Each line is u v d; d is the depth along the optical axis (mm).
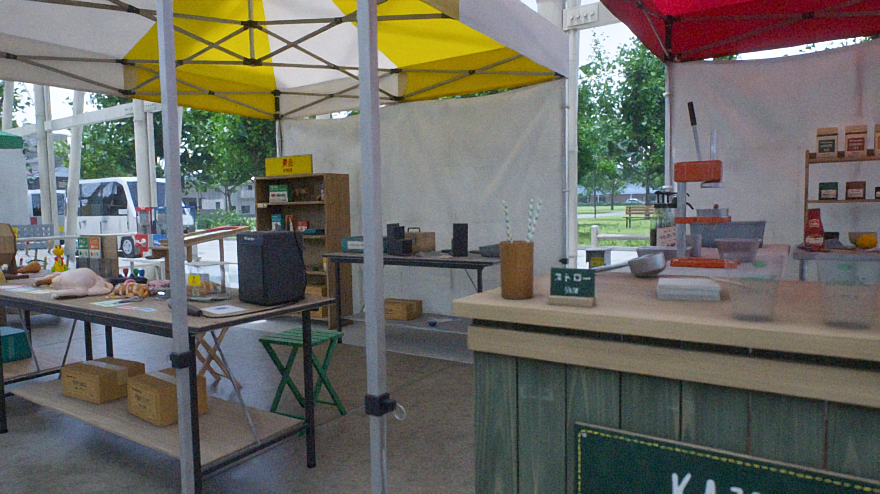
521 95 4202
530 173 4229
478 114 4421
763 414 867
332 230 4849
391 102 4857
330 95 5186
